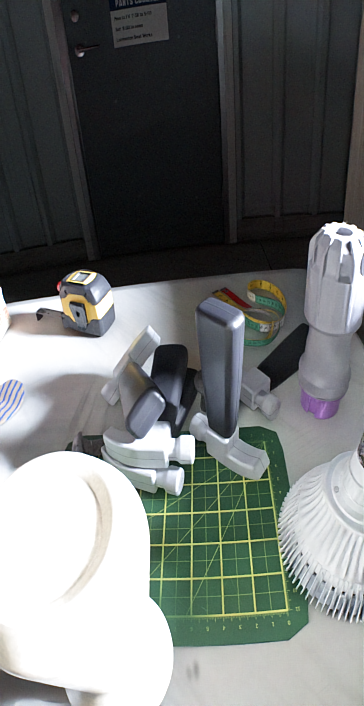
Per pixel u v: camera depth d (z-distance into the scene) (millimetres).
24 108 1745
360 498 223
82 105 1757
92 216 2079
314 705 200
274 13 1559
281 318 484
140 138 1864
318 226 2138
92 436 380
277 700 205
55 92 1721
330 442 349
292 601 248
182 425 371
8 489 128
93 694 153
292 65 1692
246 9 1557
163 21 1564
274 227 2142
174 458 308
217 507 310
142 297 585
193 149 1904
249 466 310
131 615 108
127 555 111
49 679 95
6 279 2208
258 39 1630
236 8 1536
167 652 178
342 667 212
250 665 222
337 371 336
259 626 239
